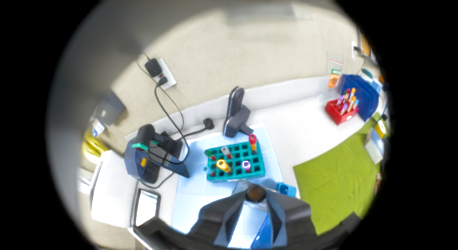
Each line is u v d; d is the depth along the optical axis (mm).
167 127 478
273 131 297
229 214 55
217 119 435
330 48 122
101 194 133
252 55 251
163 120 441
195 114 415
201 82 330
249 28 184
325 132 198
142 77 291
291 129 271
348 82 134
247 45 227
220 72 302
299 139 237
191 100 387
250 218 157
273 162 232
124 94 334
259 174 192
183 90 352
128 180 298
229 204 64
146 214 215
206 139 380
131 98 356
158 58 249
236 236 131
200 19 167
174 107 411
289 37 174
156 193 283
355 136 101
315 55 184
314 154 185
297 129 260
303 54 203
